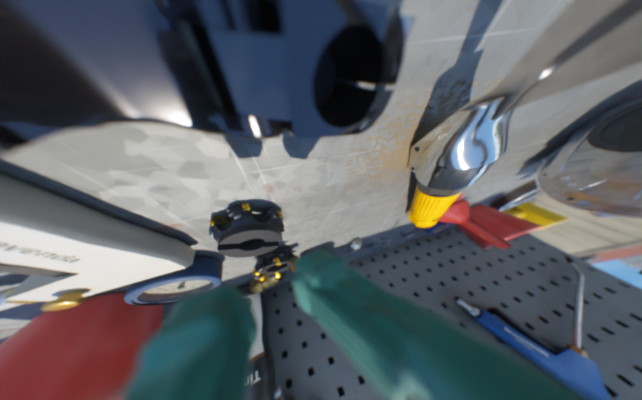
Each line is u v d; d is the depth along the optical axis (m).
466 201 0.300
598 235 2.799
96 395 0.127
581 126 0.224
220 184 0.110
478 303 0.343
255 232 0.119
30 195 0.077
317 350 0.292
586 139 0.216
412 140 0.137
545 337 0.308
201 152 0.091
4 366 0.127
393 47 0.053
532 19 0.098
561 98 0.162
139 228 0.111
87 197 0.092
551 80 0.070
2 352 0.134
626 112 0.189
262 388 0.199
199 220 0.130
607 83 0.168
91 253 0.094
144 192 0.099
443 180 0.128
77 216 0.087
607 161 0.202
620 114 0.191
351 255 0.377
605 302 0.351
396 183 0.185
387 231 0.320
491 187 0.310
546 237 3.263
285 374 0.273
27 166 0.076
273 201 0.141
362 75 0.066
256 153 0.101
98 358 0.137
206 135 0.085
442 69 0.100
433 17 0.080
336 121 0.073
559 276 0.386
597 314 0.336
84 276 0.106
